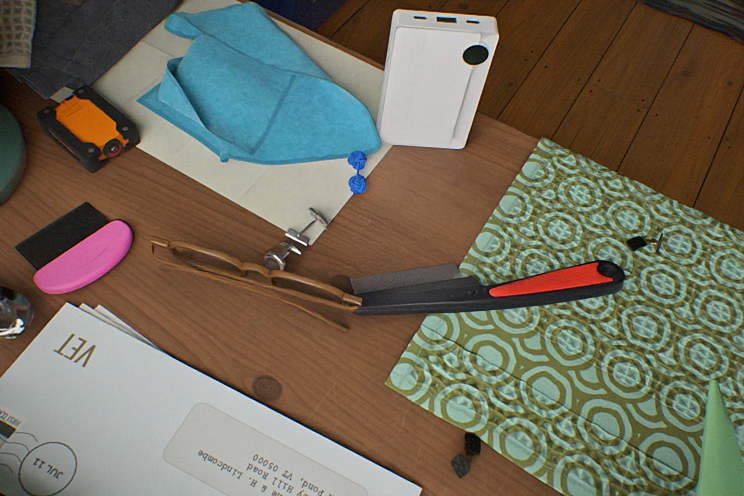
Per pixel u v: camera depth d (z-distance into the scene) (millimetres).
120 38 531
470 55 447
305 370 413
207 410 388
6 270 434
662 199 507
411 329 434
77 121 487
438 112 491
